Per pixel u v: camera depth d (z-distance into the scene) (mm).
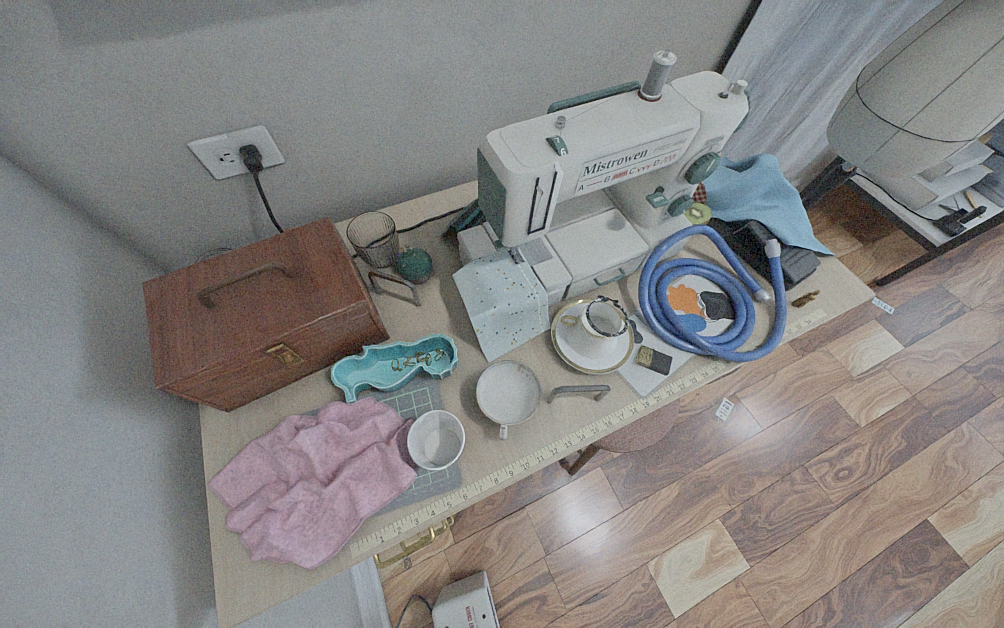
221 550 469
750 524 1155
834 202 1842
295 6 460
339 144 633
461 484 512
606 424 556
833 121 799
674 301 662
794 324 647
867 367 1420
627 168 468
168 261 679
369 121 622
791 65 949
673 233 630
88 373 456
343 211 755
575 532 1133
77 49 412
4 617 299
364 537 479
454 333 622
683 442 1269
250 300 486
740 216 685
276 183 643
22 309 408
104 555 392
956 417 1335
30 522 340
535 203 442
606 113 452
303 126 583
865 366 1422
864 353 1448
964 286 1616
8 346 380
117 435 462
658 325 613
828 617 1049
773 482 1215
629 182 618
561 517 1151
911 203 1454
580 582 1073
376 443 498
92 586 369
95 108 459
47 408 393
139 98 469
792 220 728
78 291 488
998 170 1514
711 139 495
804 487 1210
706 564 1102
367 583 1009
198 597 484
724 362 609
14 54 395
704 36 780
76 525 377
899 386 1386
